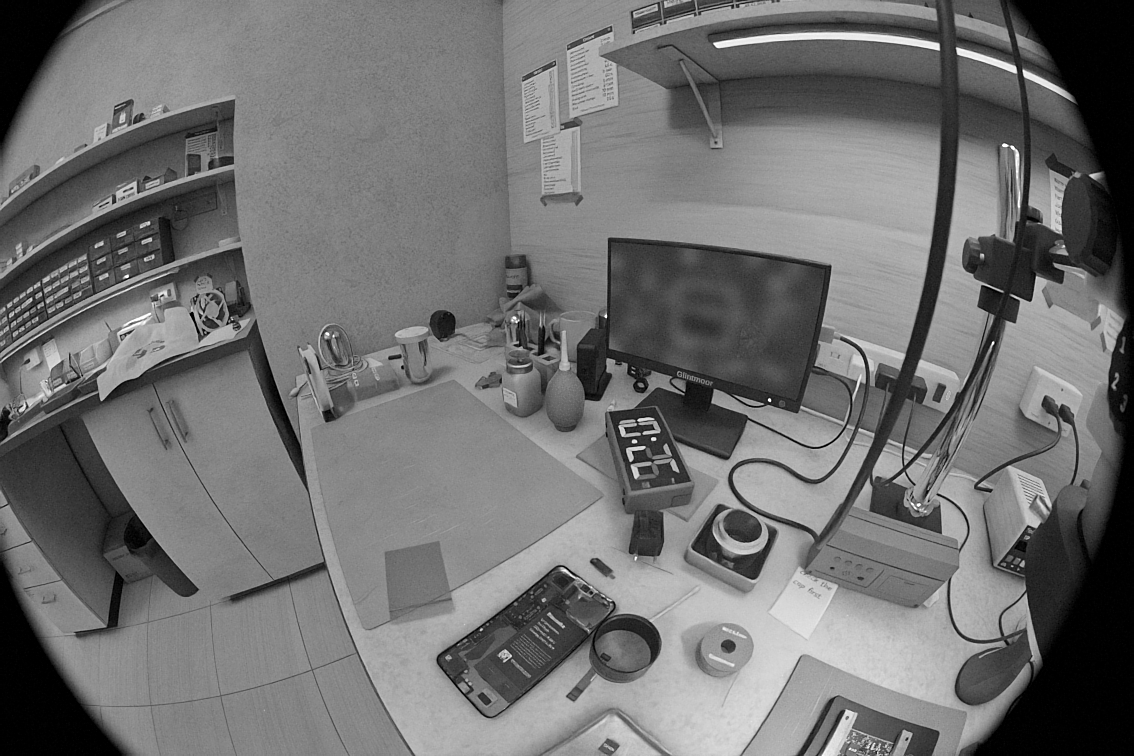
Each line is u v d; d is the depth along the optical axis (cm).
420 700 15.6
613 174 67.9
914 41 10.2
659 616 22.6
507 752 12.4
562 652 19.9
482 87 80.2
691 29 27.9
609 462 41.9
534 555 29.7
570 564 28.6
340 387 63.5
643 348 50.4
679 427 46.4
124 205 45.8
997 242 10.3
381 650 19.2
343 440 46.5
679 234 60.9
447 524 33.1
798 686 12.9
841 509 11.8
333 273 72.5
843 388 43.3
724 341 41.3
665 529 31.6
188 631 47.3
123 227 54.4
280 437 75.2
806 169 38.7
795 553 25.3
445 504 35.8
